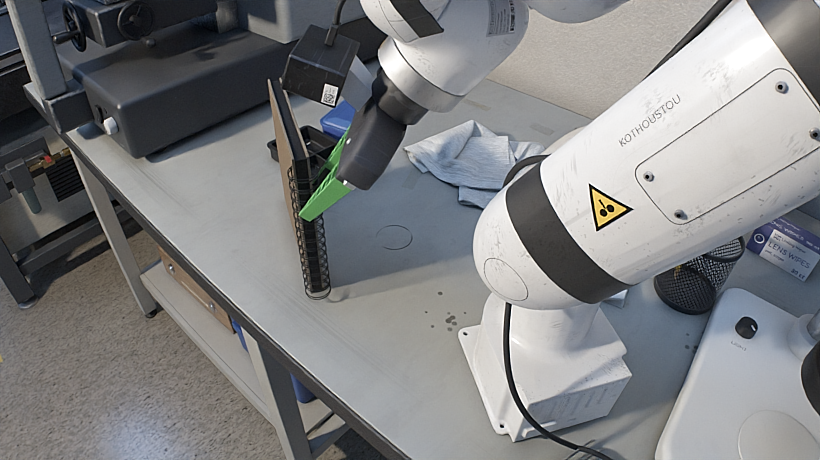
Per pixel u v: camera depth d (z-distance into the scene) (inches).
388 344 21.38
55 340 59.15
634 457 17.31
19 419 49.92
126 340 60.12
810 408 16.89
